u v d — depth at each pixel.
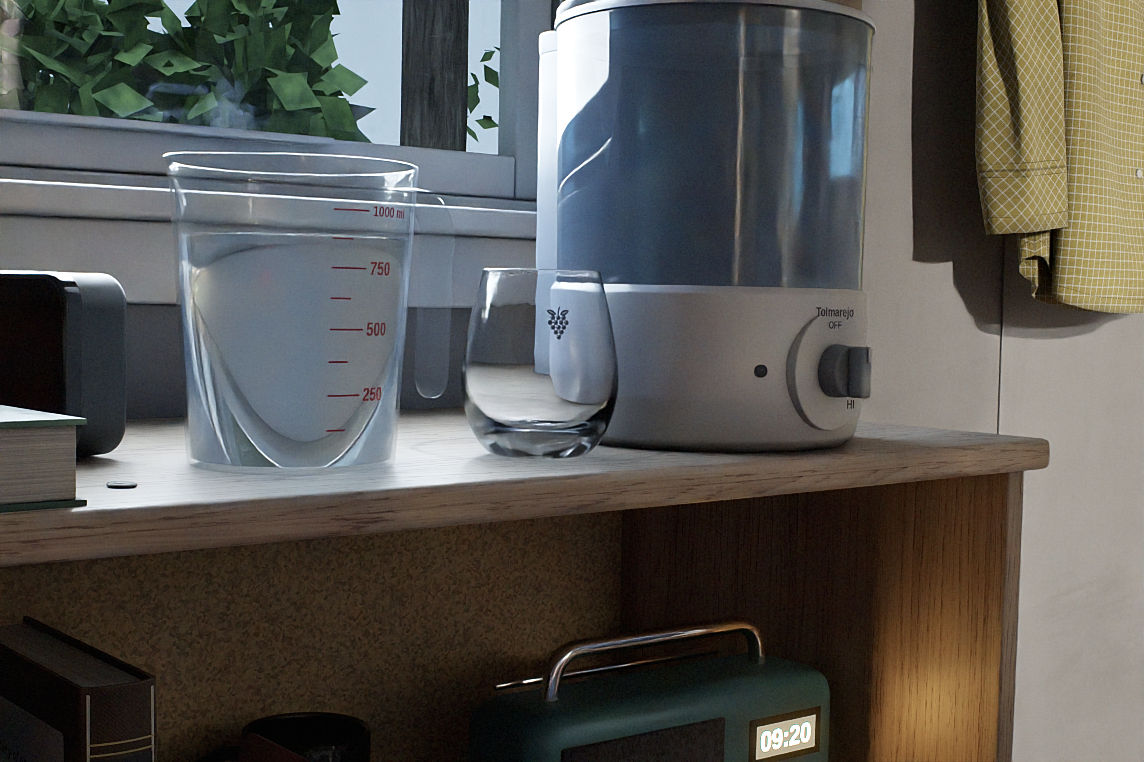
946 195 1.543
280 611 1.067
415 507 0.671
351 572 1.102
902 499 1.038
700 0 0.823
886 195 1.483
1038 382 1.663
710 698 0.981
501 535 1.186
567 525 1.228
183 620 1.020
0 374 0.747
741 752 0.993
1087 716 1.765
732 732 0.987
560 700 0.946
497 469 0.742
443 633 1.156
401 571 1.129
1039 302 1.656
